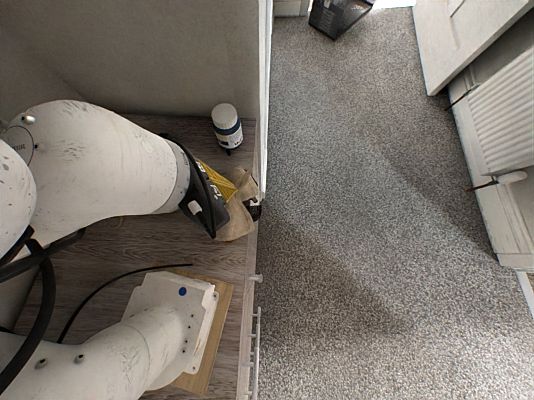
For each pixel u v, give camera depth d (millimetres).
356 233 1239
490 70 1283
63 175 117
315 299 1141
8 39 410
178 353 314
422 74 1572
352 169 1366
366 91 1552
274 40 1757
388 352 1057
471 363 1037
